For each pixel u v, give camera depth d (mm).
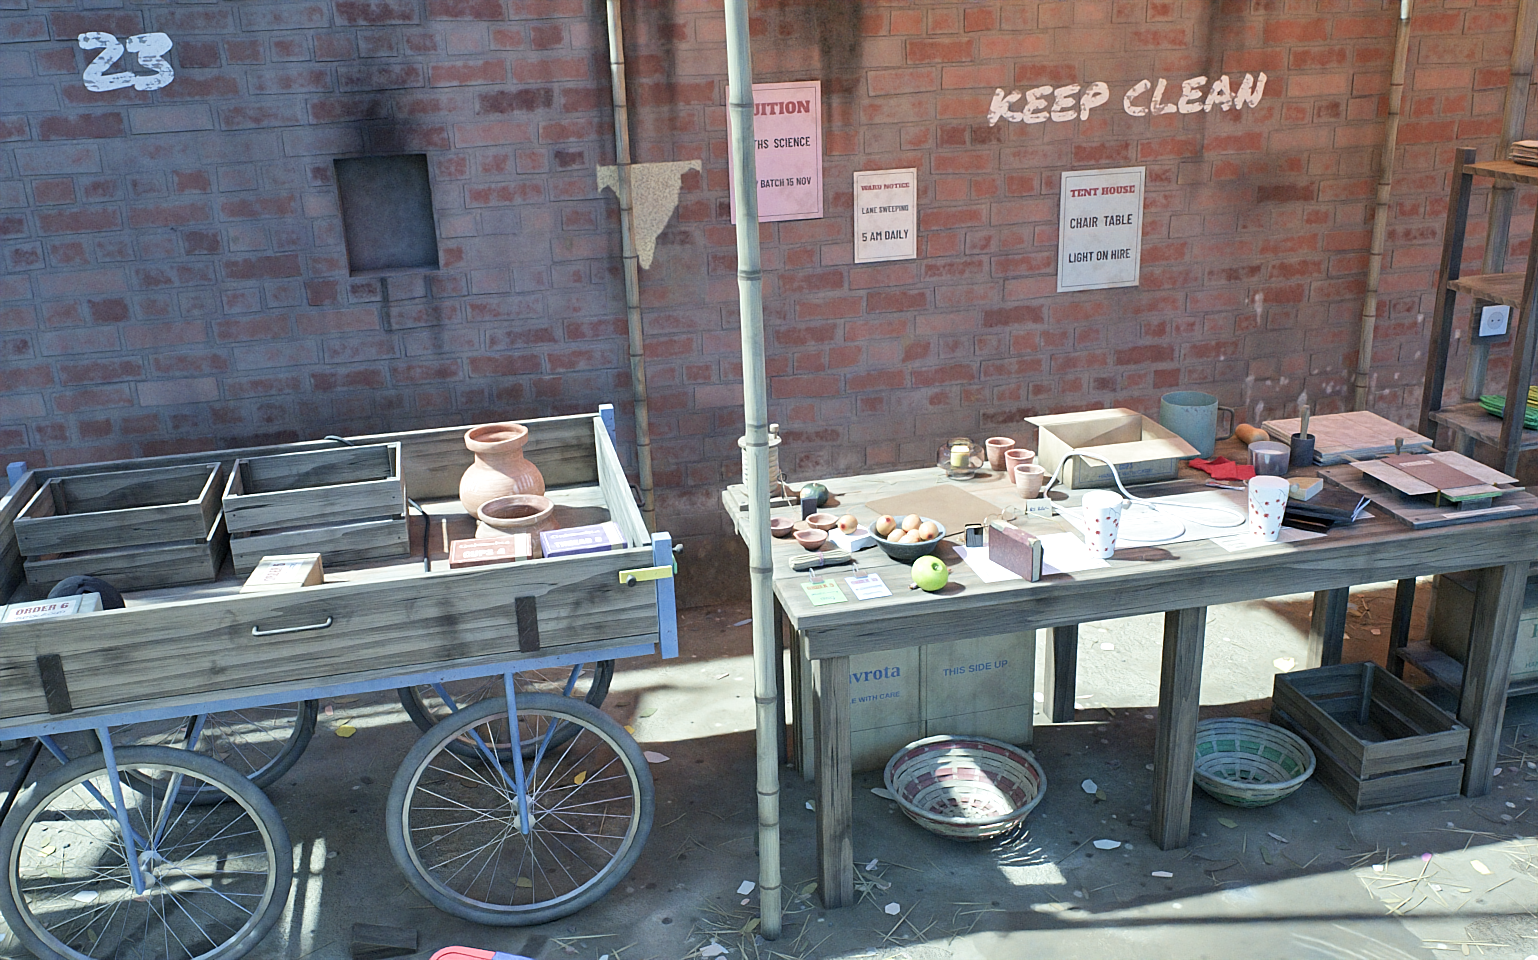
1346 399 5114
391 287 4220
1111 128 4564
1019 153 4520
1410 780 3503
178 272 4072
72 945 3203
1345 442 3704
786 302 4514
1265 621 4548
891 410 4725
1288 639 4422
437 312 4276
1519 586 3358
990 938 3102
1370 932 3073
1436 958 2992
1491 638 3401
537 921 3195
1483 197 4957
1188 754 3305
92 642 2640
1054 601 3044
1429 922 3105
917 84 4370
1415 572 3238
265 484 3483
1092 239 4674
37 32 3786
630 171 4190
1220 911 3161
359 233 4272
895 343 4646
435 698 4259
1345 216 4861
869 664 3669
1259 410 5048
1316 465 3651
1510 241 5044
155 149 3950
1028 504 3368
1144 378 4898
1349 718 3899
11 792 3060
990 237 4595
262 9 3890
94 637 2637
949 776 3665
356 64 3993
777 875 3075
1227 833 3450
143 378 4149
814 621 2916
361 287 4201
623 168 4169
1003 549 3081
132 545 3448
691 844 3489
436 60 4037
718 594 4808
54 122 3870
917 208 4509
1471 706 3499
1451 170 4896
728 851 3448
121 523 3141
